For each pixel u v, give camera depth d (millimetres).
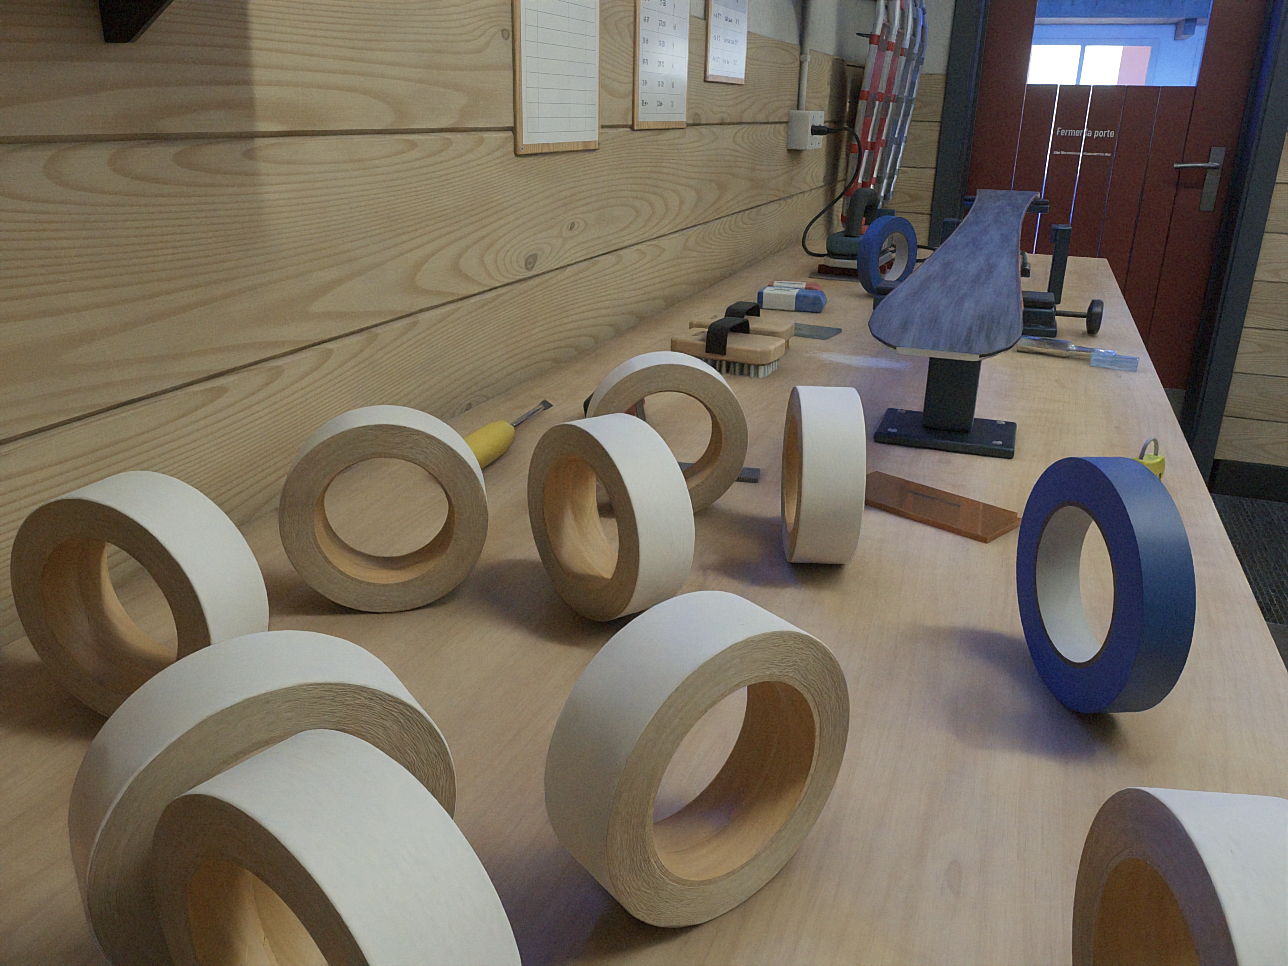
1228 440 3381
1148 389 1122
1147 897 299
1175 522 453
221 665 315
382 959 235
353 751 274
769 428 950
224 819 258
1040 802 442
